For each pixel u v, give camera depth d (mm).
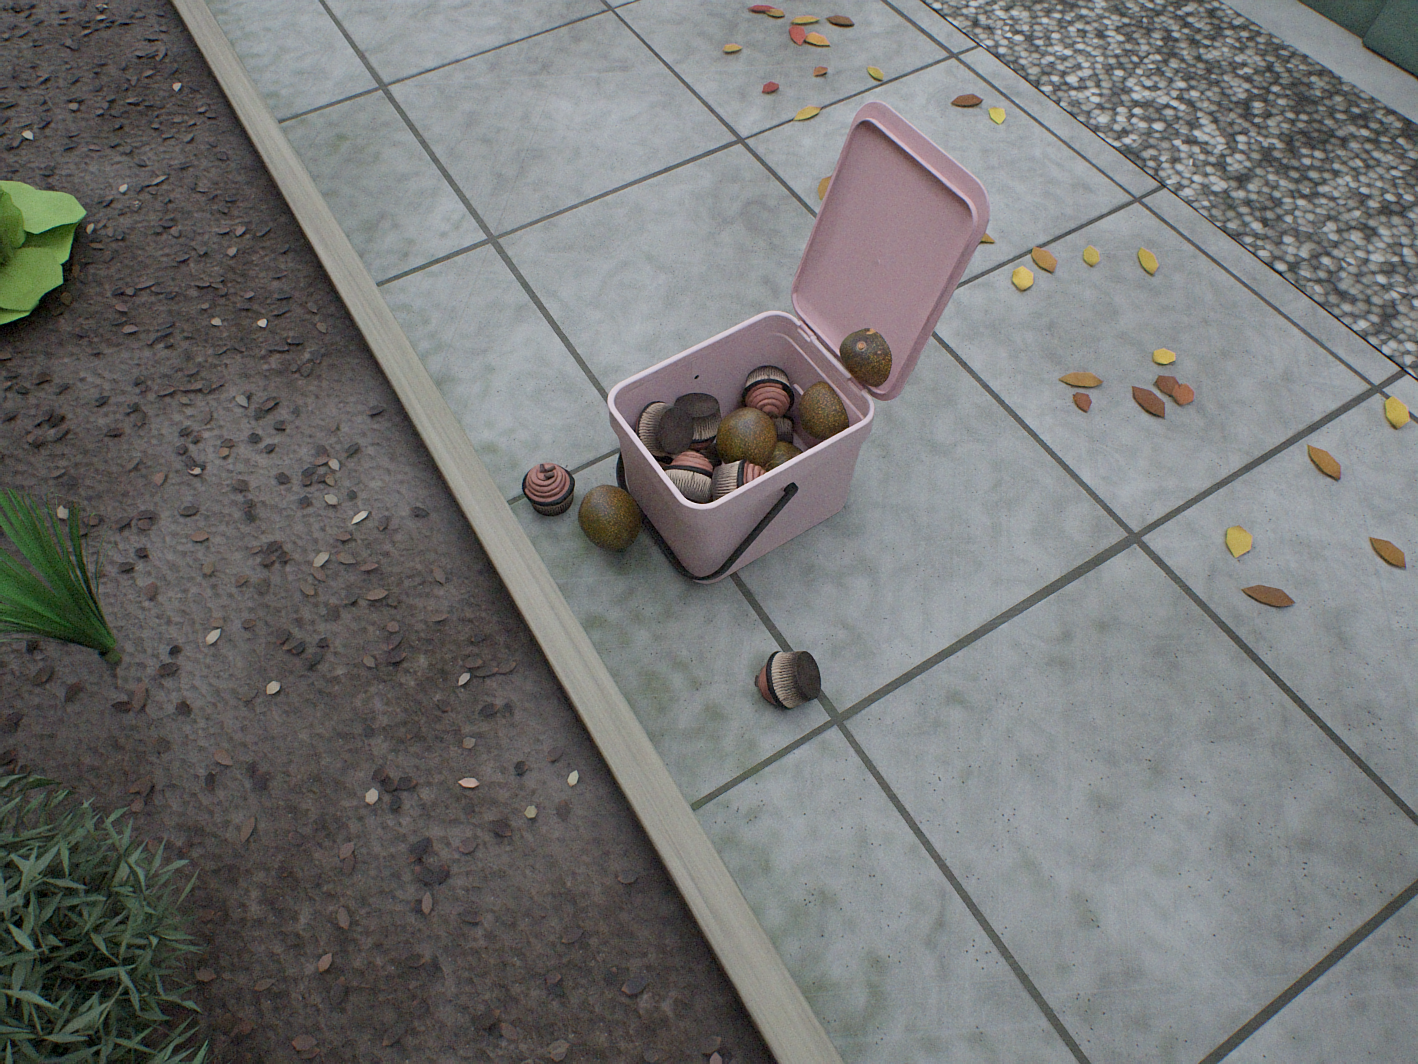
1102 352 1339
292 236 997
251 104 1061
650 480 1064
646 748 674
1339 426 1270
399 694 731
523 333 1361
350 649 751
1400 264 1428
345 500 824
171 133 1084
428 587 779
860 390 1063
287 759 704
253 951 636
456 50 1719
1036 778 1022
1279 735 1048
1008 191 1516
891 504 1207
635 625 1119
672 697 1072
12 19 1207
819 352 1098
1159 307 1384
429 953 635
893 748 1040
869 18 1771
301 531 808
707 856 635
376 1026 612
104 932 500
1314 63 1692
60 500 825
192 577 785
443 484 833
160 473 835
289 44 1731
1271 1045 890
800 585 1147
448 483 794
